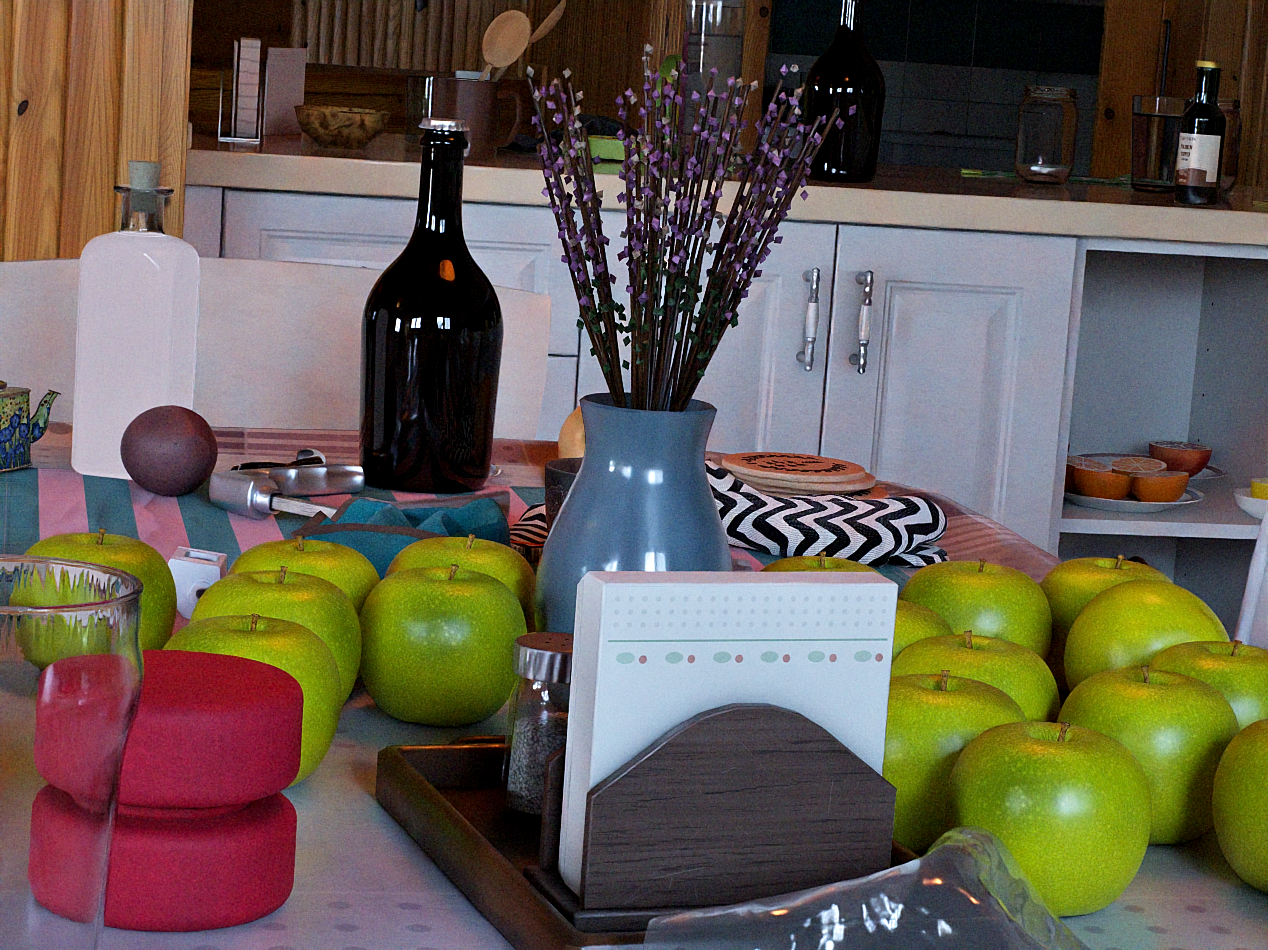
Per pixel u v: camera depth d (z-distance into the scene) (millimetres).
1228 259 4032
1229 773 1177
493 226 3380
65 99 3073
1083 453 4047
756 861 1071
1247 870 1175
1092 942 1106
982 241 3499
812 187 3427
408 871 1135
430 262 1985
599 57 6189
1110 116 5699
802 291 3465
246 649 1206
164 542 1758
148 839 1031
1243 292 3978
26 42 3050
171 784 1027
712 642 1060
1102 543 4149
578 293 1360
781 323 3467
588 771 1054
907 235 3479
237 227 3323
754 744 1063
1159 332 4114
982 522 1969
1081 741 1130
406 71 6755
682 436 1373
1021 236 3508
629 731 1055
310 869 1128
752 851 1070
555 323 3413
